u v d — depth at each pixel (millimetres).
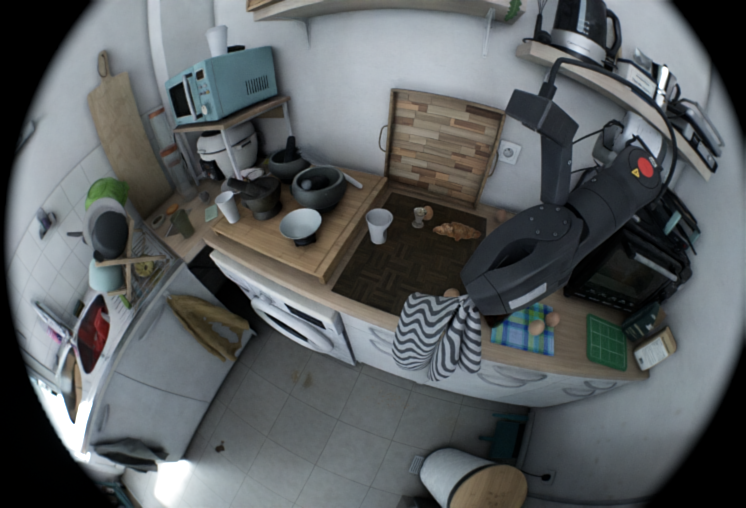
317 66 700
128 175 604
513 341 485
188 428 664
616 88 243
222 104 567
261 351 1242
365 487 715
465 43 490
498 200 847
